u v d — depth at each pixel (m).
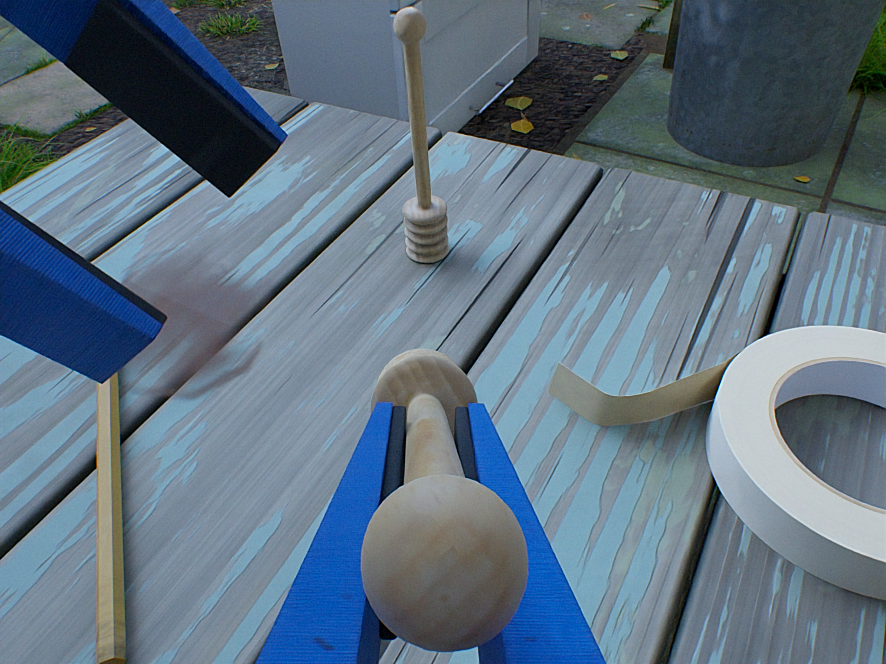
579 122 1.847
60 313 0.083
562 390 0.254
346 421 0.257
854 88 1.889
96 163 0.408
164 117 0.112
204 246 0.342
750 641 0.193
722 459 0.223
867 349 0.243
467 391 0.130
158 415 0.265
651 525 0.220
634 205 0.346
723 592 0.203
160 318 0.086
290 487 0.238
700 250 0.318
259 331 0.296
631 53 2.139
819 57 1.442
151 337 0.084
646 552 0.214
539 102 1.941
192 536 0.227
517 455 0.242
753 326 0.281
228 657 0.198
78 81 2.224
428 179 0.299
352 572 0.064
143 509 0.235
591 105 1.911
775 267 0.306
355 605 0.059
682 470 0.234
